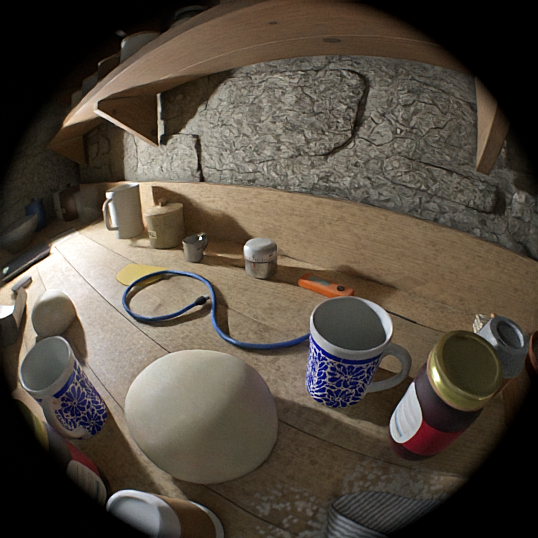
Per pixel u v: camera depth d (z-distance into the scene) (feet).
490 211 1.022
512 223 0.962
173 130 2.086
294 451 0.704
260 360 1.066
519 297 0.968
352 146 1.381
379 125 1.227
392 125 1.184
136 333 1.183
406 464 0.590
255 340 1.170
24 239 2.253
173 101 1.912
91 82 1.640
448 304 1.311
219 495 0.554
